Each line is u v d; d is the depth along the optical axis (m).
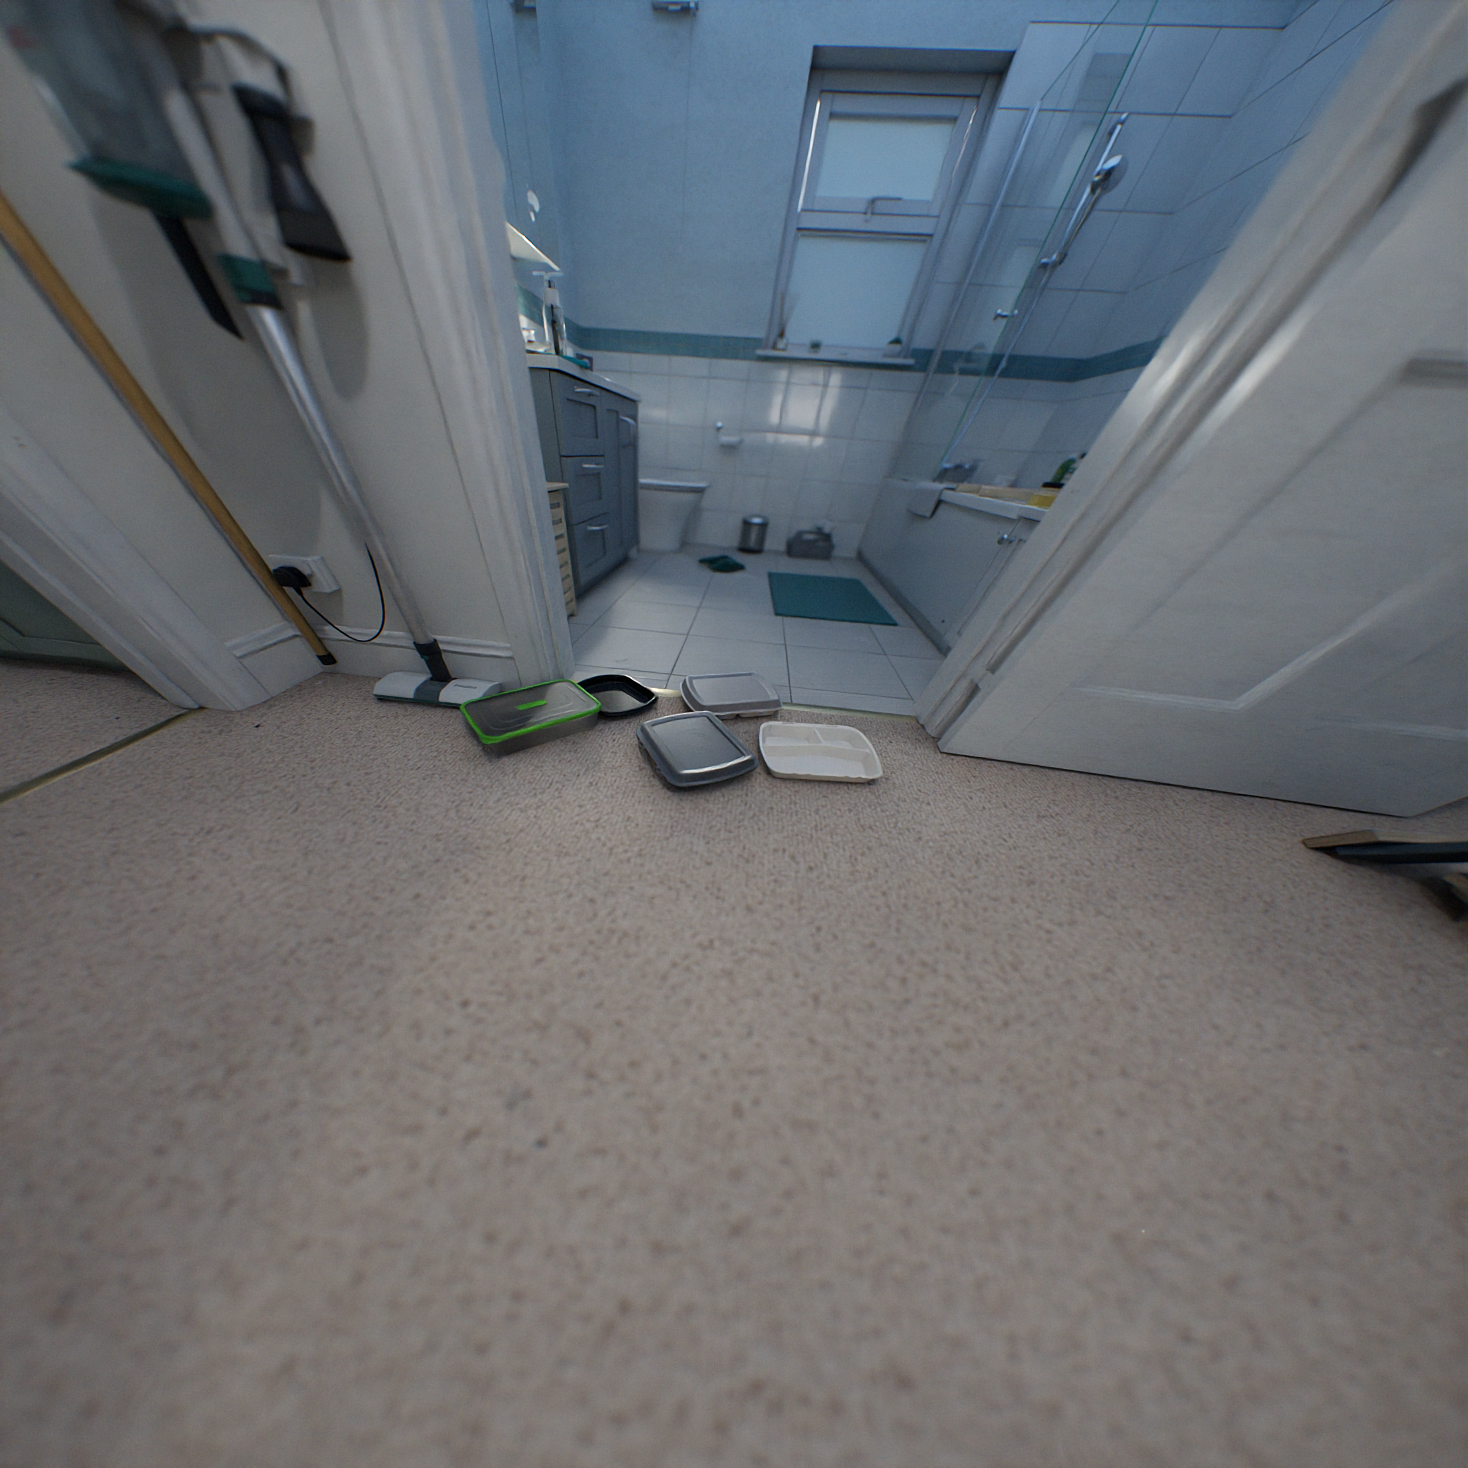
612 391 1.468
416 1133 0.382
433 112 0.433
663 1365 0.294
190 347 0.606
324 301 0.551
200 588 0.807
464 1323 0.302
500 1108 0.400
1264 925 0.623
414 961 0.505
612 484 1.680
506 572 0.798
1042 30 1.402
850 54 1.495
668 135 1.643
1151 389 0.582
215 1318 0.298
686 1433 0.274
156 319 0.586
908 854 0.692
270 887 0.572
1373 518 0.526
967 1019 0.491
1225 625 0.648
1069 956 0.563
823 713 1.055
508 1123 0.392
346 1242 0.329
